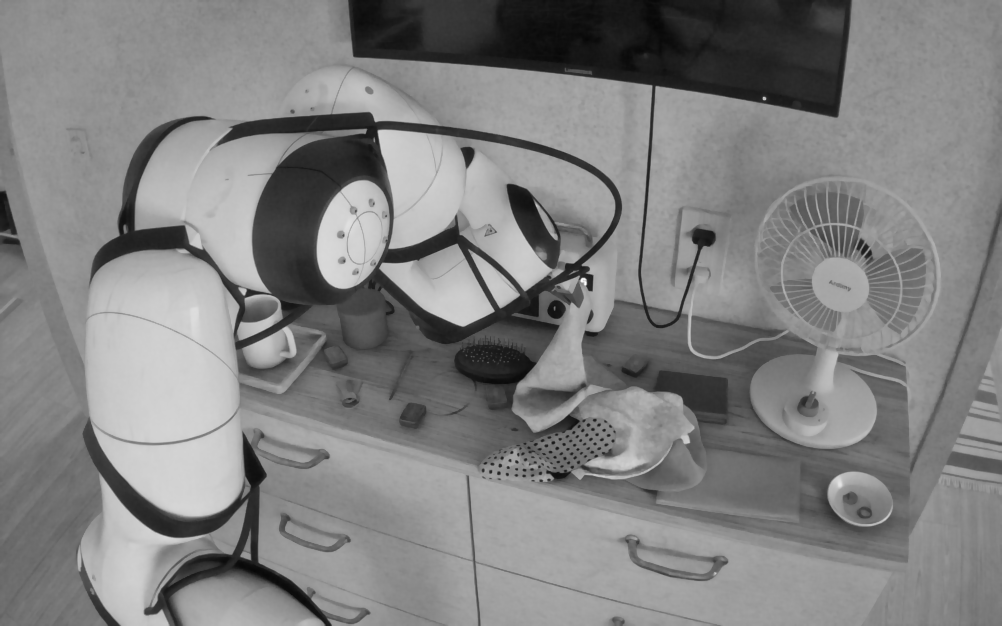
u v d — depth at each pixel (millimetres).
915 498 1389
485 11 1051
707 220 1229
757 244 1036
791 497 1003
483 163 860
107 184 1726
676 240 1287
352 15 1125
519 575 1216
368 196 469
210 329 462
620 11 984
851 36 980
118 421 447
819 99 950
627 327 1329
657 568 1020
